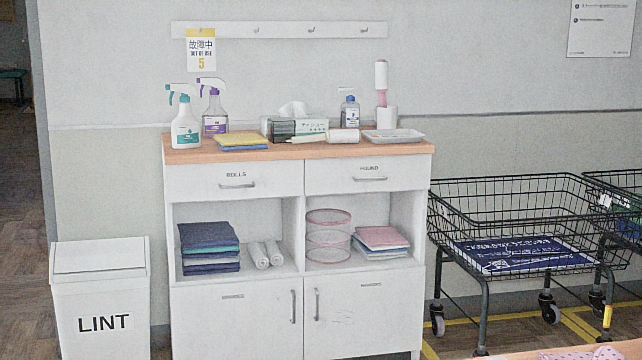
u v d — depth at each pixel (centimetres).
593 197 294.8
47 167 252.3
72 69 246.3
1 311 310.1
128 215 263.5
